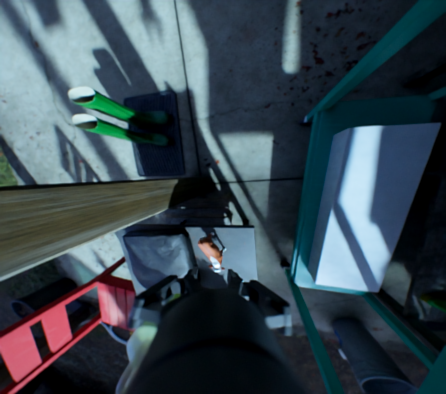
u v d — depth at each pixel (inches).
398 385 31.49
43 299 53.41
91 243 54.65
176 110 35.16
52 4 35.06
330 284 26.11
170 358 2.04
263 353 2.13
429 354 19.39
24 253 6.55
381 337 40.39
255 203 37.71
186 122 35.90
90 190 9.43
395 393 31.05
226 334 2.24
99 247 54.33
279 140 32.77
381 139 19.25
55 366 92.03
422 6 9.16
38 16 36.50
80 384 92.04
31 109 44.30
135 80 35.76
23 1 36.28
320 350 19.81
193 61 32.15
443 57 20.87
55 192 7.73
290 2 26.53
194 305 3.11
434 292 26.89
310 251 29.30
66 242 8.04
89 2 33.30
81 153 44.79
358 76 15.14
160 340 2.44
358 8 25.00
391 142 19.12
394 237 22.00
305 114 30.50
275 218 37.67
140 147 39.84
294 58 28.48
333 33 26.44
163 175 40.50
